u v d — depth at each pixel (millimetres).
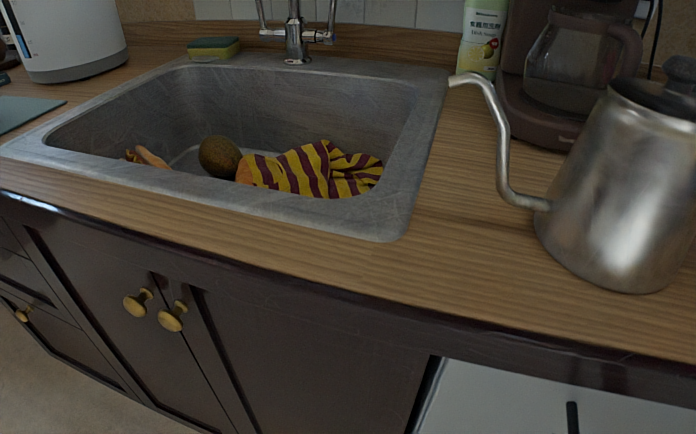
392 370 372
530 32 481
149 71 668
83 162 398
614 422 287
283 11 722
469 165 389
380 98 620
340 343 385
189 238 300
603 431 300
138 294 468
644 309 236
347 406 480
